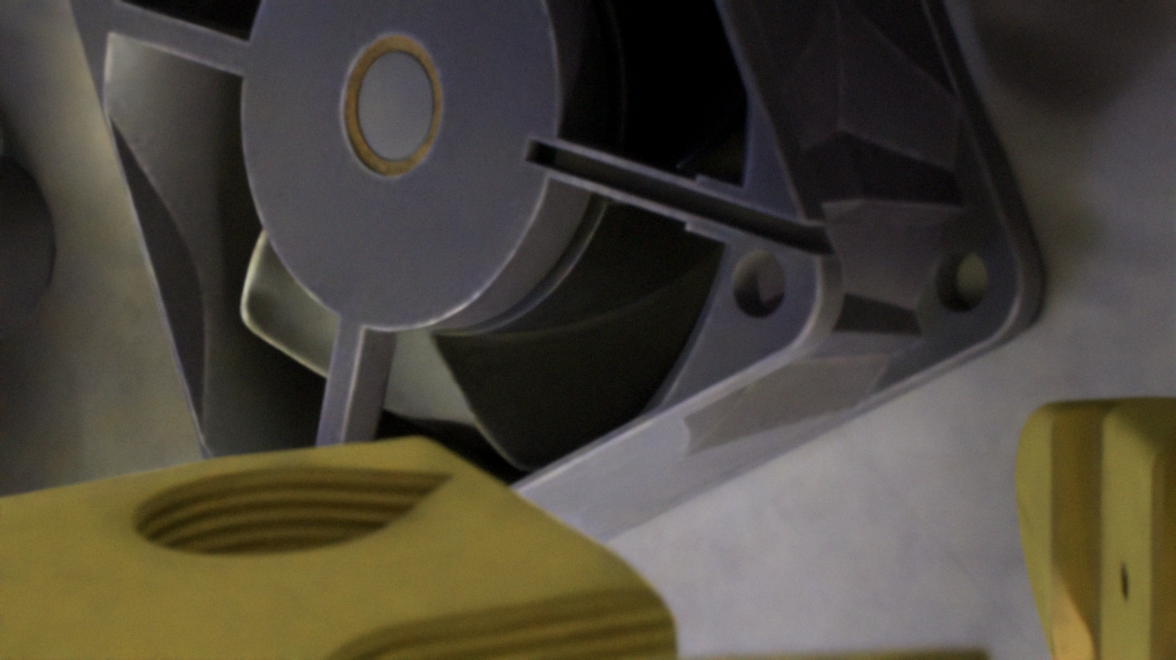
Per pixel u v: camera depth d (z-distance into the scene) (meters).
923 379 0.203
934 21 0.200
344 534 0.058
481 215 0.202
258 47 0.219
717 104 0.200
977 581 0.204
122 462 0.274
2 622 0.051
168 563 0.053
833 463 0.213
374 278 0.211
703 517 0.222
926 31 0.199
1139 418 0.114
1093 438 0.119
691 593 0.223
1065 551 0.121
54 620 0.051
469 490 0.056
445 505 0.055
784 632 0.217
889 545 0.209
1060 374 0.198
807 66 0.189
